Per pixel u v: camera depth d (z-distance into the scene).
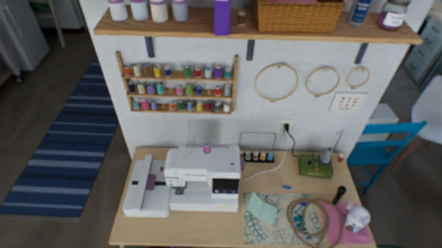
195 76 1.321
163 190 1.455
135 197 1.386
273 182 1.591
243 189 1.555
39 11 3.934
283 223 1.424
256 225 1.413
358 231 1.378
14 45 3.204
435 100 2.392
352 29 1.033
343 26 1.047
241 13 1.006
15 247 2.039
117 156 2.625
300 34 0.997
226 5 0.901
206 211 1.460
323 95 1.407
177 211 1.456
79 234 2.115
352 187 1.581
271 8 0.931
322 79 1.382
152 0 0.981
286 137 1.585
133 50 1.282
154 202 1.407
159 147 1.769
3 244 2.052
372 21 1.082
